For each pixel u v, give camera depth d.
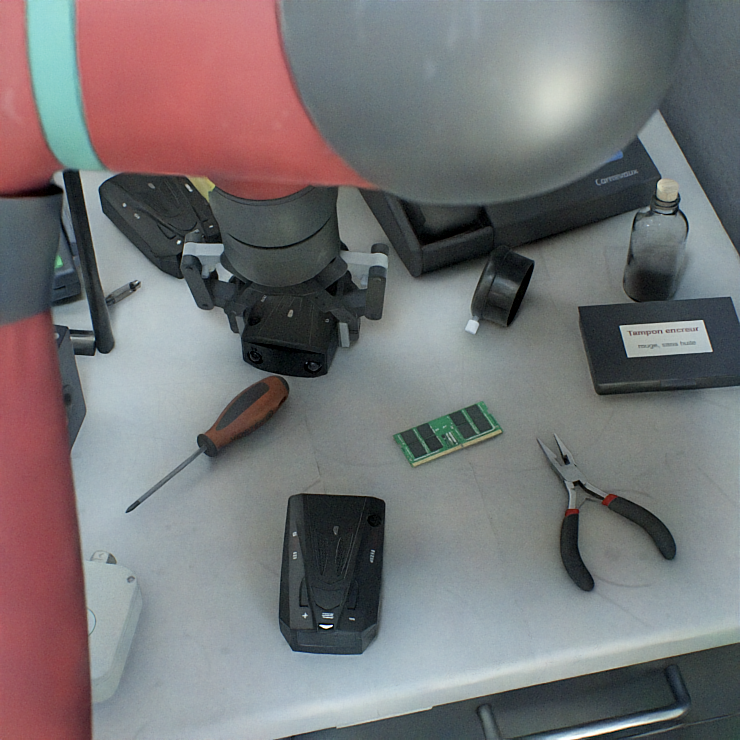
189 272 1.009
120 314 1.116
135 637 0.938
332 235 0.958
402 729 0.988
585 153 0.405
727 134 1.185
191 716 0.902
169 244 1.124
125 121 0.403
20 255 0.429
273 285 0.967
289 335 1.055
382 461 1.026
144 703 0.908
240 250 0.943
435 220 1.117
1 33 0.388
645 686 1.020
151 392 1.067
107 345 1.084
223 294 1.051
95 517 0.997
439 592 0.957
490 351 1.090
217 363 1.084
